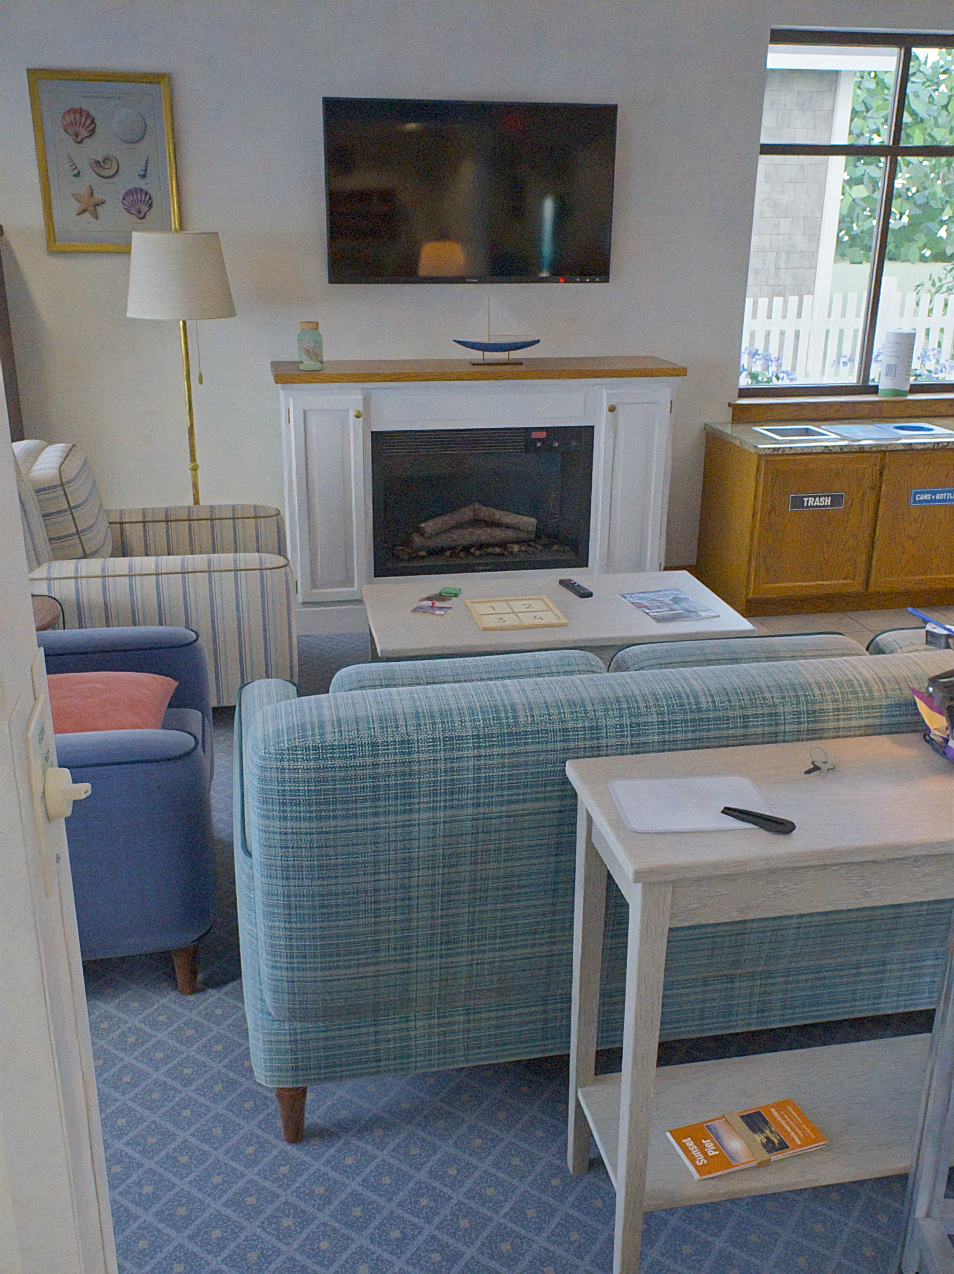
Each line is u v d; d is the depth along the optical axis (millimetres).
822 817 1662
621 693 1889
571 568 4786
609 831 1625
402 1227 1954
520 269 4609
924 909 2151
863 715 1935
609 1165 1837
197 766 2321
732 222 4793
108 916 2351
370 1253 1905
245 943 2004
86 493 3596
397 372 4344
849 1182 2054
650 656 2037
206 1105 2214
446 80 4408
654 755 1847
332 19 4268
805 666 1989
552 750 1841
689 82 4578
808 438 4713
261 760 1771
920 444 4668
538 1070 2309
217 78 4261
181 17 4176
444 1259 1896
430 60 4375
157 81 4203
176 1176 2053
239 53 4248
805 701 1919
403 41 4336
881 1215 1988
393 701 1845
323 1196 2013
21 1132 779
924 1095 1772
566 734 1842
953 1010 1683
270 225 4460
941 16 4679
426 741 1801
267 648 3568
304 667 4328
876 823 1648
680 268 4815
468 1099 2233
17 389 4462
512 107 4403
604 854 1762
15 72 4136
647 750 1874
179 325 4518
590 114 4465
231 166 4366
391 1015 2036
